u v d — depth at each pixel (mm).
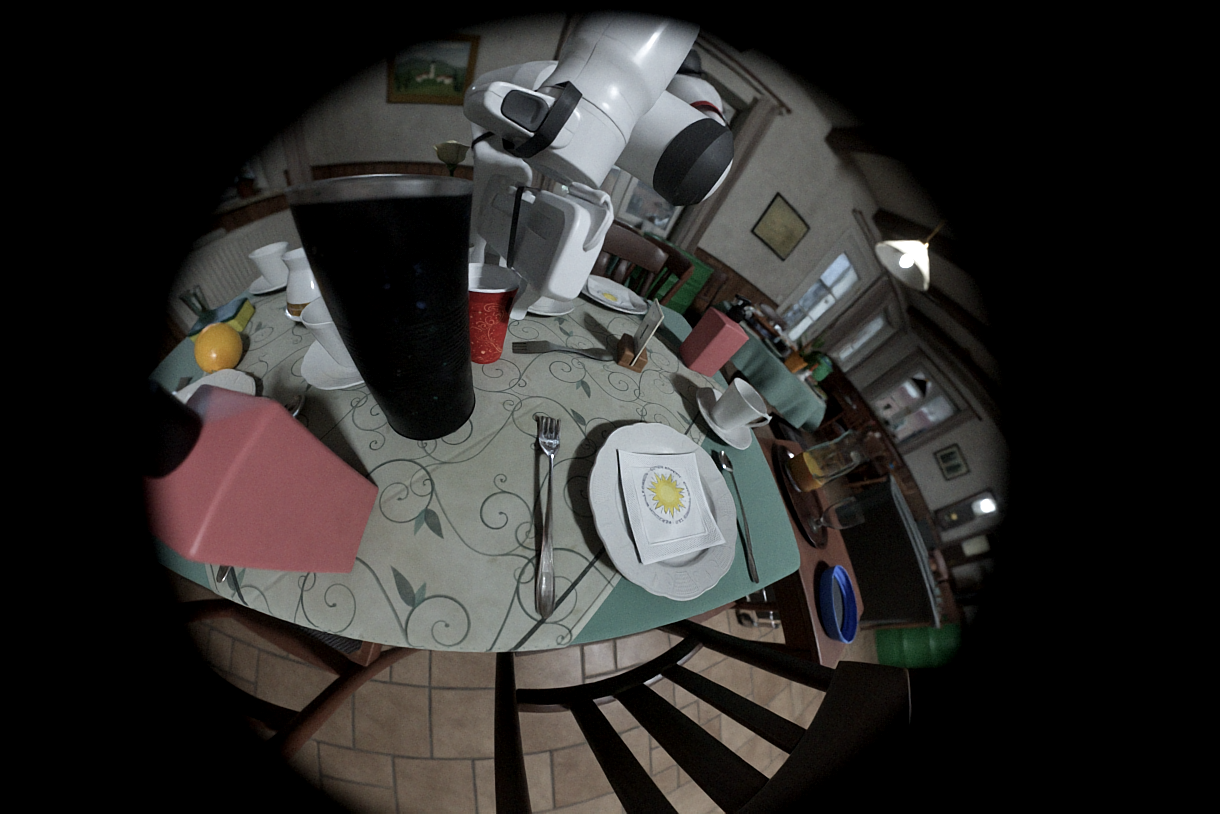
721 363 429
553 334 354
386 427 190
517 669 587
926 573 306
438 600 137
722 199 1122
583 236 127
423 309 103
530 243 148
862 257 1191
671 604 189
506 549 174
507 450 222
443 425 194
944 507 1227
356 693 359
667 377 397
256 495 51
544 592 163
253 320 173
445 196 66
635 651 722
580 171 115
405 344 112
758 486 329
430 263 86
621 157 144
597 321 429
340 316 83
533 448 233
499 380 266
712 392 396
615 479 231
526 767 386
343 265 62
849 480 2581
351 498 122
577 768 414
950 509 1109
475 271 210
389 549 142
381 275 74
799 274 1582
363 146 623
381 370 119
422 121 625
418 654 512
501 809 56
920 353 1565
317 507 90
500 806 58
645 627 172
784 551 273
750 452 372
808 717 602
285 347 180
